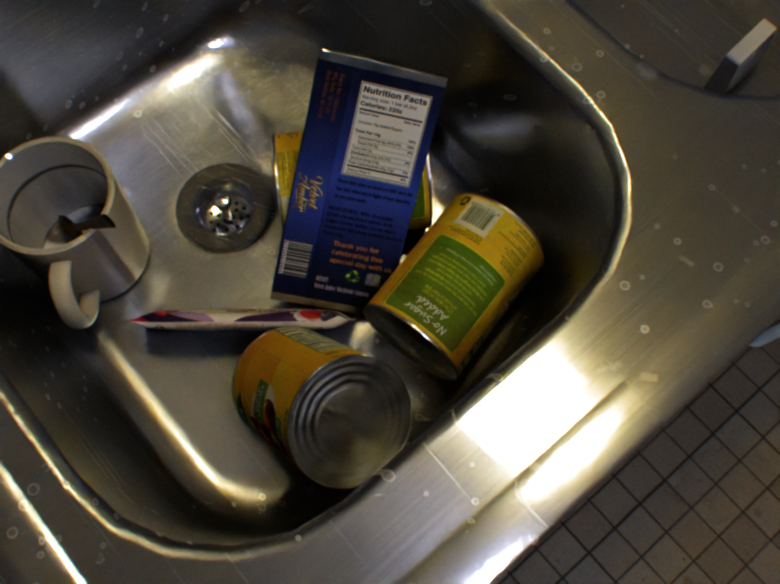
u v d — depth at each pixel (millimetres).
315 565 398
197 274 617
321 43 673
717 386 1306
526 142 551
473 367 590
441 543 402
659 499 1248
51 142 546
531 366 431
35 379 477
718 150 474
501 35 504
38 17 564
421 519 405
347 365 472
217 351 597
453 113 602
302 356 490
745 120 480
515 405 424
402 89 529
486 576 394
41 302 599
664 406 422
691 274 449
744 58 624
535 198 581
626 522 1237
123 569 397
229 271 618
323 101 528
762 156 473
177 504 535
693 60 681
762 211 461
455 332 530
